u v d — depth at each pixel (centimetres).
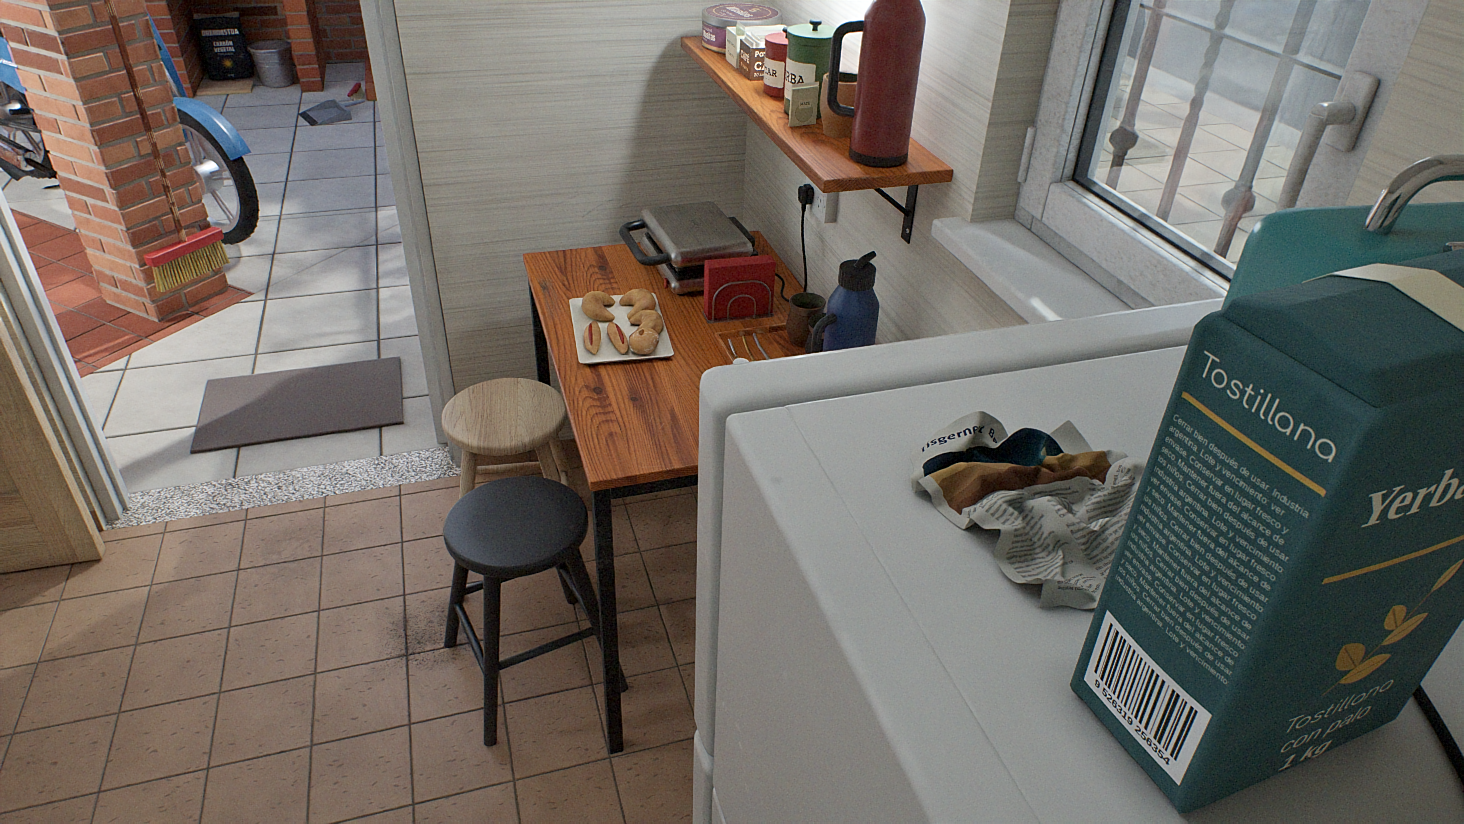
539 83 226.2
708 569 68.6
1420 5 83.5
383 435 295.2
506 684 219.7
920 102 159.2
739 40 191.1
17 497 231.4
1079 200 132.4
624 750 206.5
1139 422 58.7
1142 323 69.8
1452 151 77.4
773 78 177.2
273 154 483.2
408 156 230.1
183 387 312.7
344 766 201.1
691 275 214.6
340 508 267.0
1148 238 122.8
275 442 290.6
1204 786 35.5
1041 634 44.4
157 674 218.7
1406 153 81.1
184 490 271.0
